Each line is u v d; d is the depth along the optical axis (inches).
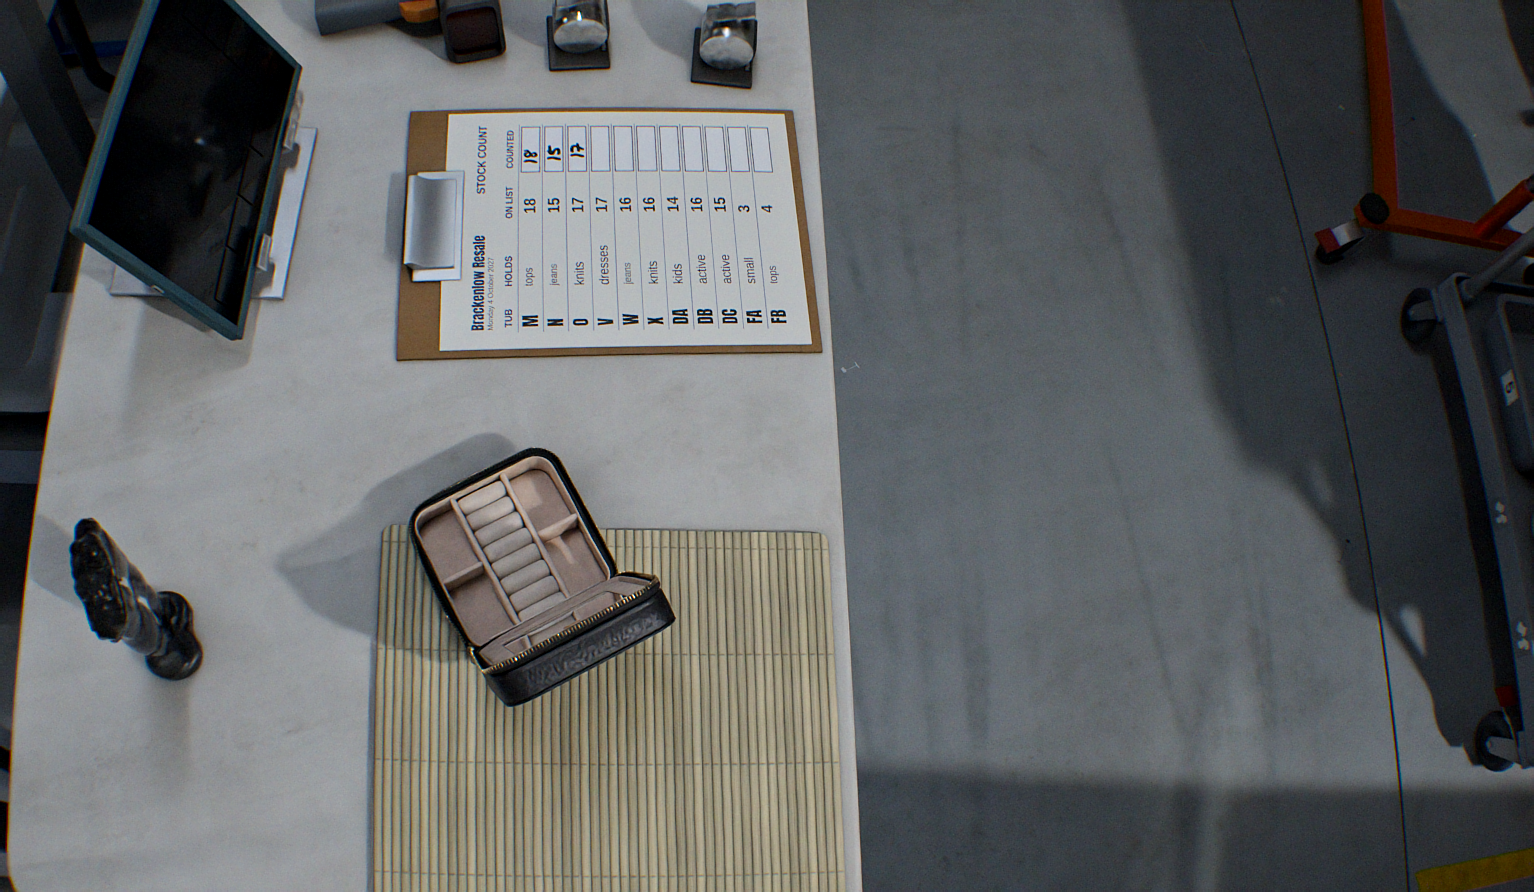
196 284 31.79
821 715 33.58
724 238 38.16
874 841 61.55
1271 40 86.86
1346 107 85.91
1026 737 64.71
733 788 32.51
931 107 78.08
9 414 48.41
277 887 29.66
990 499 69.11
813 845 32.31
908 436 69.60
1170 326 75.32
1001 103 79.24
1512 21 96.06
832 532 35.61
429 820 30.88
